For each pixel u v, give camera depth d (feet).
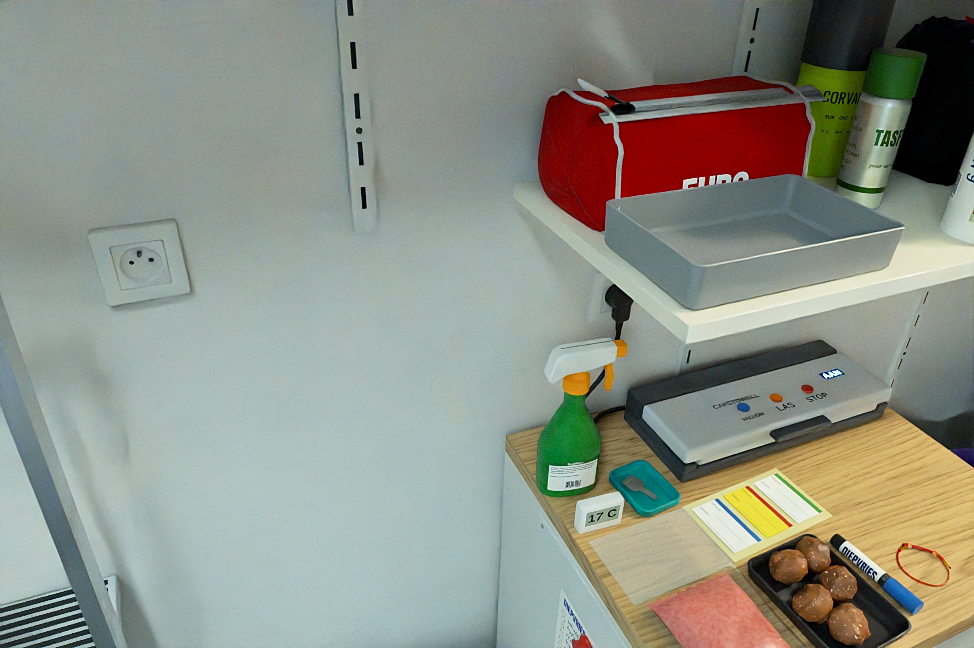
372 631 3.848
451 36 2.427
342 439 3.110
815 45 2.708
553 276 3.121
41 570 2.836
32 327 2.355
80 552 2.250
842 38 2.626
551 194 2.563
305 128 2.388
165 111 2.193
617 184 2.229
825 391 3.430
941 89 2.720
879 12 2.566
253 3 2.141
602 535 2.897
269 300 2.648
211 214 2.407
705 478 3.191
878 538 2.907
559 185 2.483
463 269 2.918
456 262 2.888
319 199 2.531
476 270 2.946
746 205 2.470
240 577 3.277
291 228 2.543
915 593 2.675
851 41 2.620
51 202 2.192
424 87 2.479
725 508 3.021
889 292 2.163
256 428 2.906
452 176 2.691
